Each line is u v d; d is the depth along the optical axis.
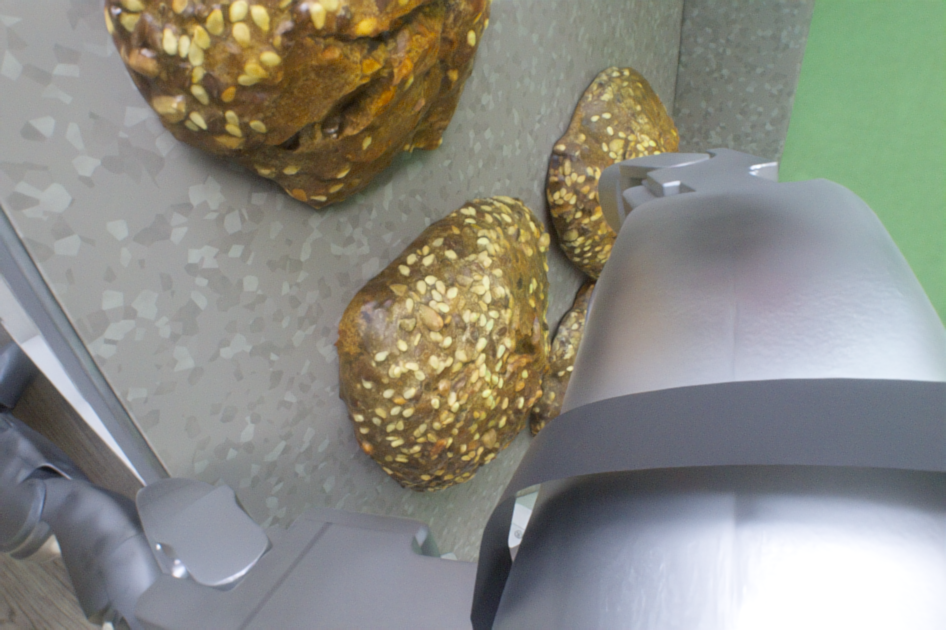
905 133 0.310
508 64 0.194
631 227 0.068
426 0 0.098
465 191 0.196
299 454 0.163
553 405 0.301
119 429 0.118
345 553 0.066
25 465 0.611
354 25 0.089
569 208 0.239
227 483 0.143
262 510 0.157
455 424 0.167
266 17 0.082
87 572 0.480
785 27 0.305
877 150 0.325
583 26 0.232
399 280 0.155
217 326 0.127
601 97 0.241
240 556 0.070
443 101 0.139
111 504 0.531
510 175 0.218
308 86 0.095
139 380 0.114
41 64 0.082
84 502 0.540
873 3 0.287
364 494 0.198
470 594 0.055
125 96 0.095
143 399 0.116
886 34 0.291
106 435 0.547
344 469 0.184
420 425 0.162
